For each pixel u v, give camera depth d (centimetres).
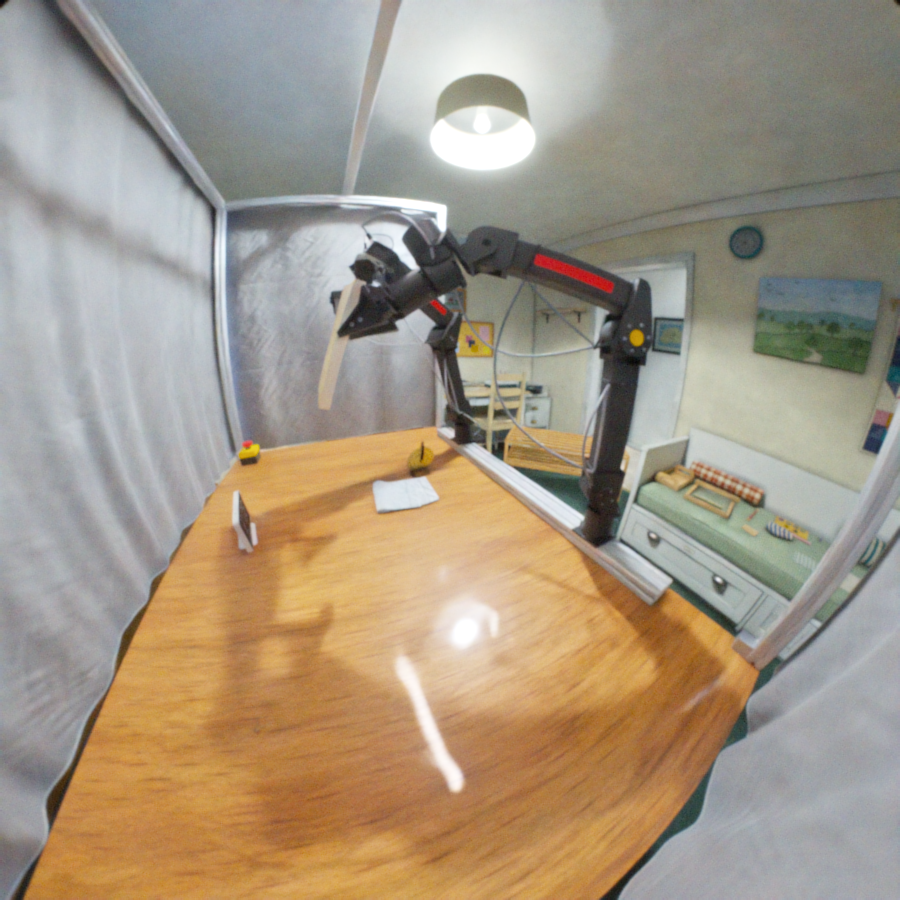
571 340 262.4
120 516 28.9
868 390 50.5
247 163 82.6
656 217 134.0
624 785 13.7
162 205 31.7
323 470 84.7
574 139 81.7
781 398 96.9
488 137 76.9
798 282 69.5
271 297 83.1
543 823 12.0
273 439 101.5
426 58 43.2
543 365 311.5
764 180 56.1
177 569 38.1
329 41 31.4
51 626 10.7
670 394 269.8
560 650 31.2
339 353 38.8
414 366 118.0
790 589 61.9
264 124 60.7
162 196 30.5
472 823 12.6
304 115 62.6
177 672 21.0
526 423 305.2
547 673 28.2
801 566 63.8
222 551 45.6
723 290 114.6
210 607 32.6
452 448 103.8
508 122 77.3
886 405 43.0
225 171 82.0
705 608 101.1
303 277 85.1
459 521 61.4
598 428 43.0
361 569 46.5
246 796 11.6
